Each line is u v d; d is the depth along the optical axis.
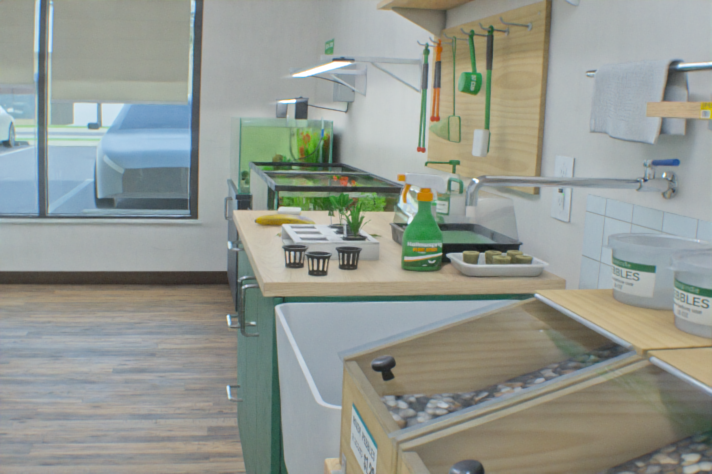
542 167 1.820
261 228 2.214
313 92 5.135
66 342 3.816
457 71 2.351
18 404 2.973
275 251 1.862
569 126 1.686
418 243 1.670
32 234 4.965
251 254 1.828
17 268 4.987
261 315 1.785
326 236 1.840
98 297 4.758
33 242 4.976
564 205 1.701
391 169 3.190
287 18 5.012
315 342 1.535
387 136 3.256
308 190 2.642
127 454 2.595
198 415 2.978
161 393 3.192
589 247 1.588
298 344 1.529
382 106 3.342
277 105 4.964
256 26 4.985
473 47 2.100
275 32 5.015
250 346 2.106
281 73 5.073
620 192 1.481
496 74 2.049
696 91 1.240
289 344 1.278
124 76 4.928
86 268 5.073
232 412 3.026
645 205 1.396
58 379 3.285
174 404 3.078
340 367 1.551
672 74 1.232
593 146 1.583
